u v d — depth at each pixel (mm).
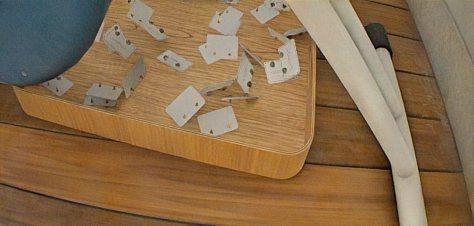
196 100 535
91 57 591
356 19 395
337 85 592
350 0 739
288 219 454
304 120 532
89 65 580
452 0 557
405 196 428
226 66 588
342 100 573
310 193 477
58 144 503
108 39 583
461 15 527
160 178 482
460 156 509
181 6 675
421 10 683
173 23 646
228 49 595
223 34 633
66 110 490
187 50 606
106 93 530
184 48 609
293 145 506
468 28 505
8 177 463
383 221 451
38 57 359
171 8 671
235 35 632
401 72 625
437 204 464
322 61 623
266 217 455
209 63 589
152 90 554
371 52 421
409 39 679
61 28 327
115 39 590
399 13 730
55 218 436
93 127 504
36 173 472
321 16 283
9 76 386
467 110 498
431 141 531
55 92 533
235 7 679
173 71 578
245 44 620
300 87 569
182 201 464
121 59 590
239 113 535
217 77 574
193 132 460
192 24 645
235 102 547
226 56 594
